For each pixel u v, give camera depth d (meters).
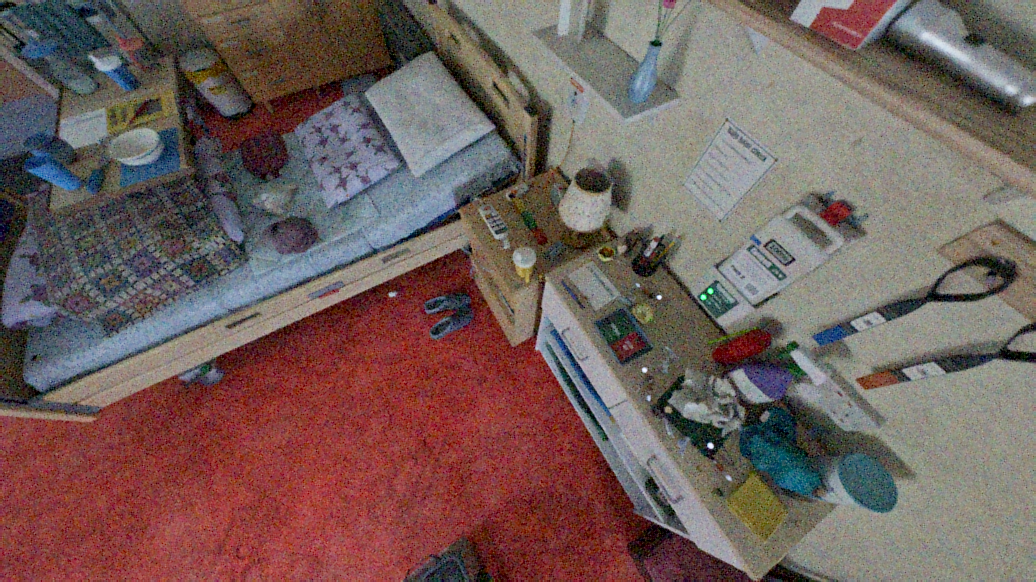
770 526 0.753
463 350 1.813
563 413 1.669
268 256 1.360
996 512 0.596
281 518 1.449
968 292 0.506
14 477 1.503
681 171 0.881
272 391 1.697
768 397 0.804
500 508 1.479
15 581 1.336
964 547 0.670
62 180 1.038
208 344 1.366
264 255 1.362
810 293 0.721
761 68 0.617
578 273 1.069
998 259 0.453
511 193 1.350
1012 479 0.557
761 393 0.812
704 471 0.814
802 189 0.646
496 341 1.839
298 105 2.766
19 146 2.434
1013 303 0.459
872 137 0.525
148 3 2.220
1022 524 0.571
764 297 0.733
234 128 2.622
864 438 0.757
